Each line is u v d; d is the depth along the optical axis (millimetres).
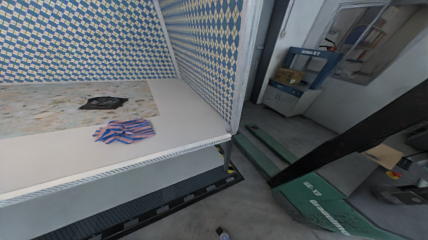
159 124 648
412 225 480
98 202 823
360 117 1856
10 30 694
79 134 532
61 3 699
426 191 445
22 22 691
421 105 295
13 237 655
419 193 459
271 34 1824
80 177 391
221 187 1195
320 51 1646
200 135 612
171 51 1097
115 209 962
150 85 1077
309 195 719
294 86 2017
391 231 456
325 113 2259
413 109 307
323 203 651
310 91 1929
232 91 522
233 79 475
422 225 484
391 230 458
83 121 601
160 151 506
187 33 653
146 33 949
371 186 600
